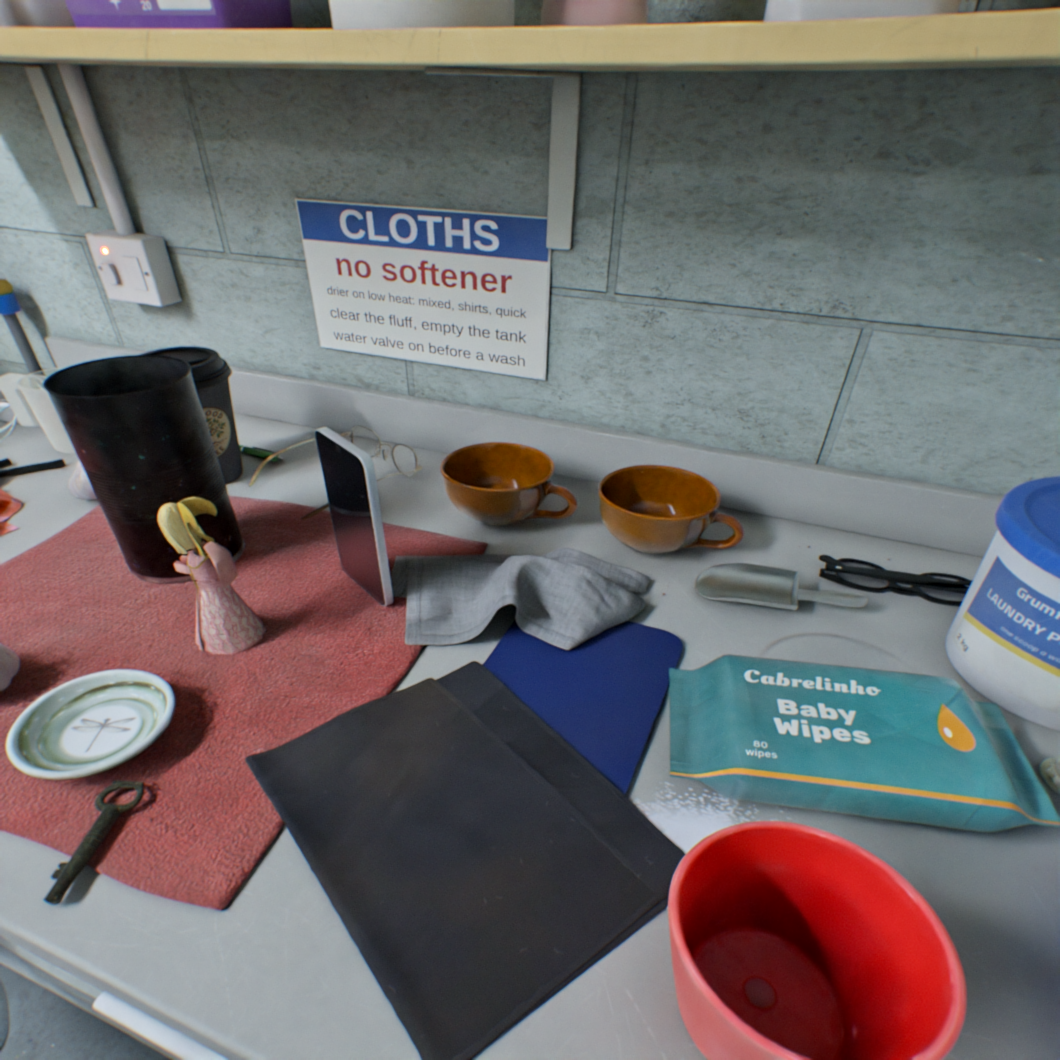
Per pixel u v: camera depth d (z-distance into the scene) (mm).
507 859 406
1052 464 619
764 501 729
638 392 729
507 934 371
